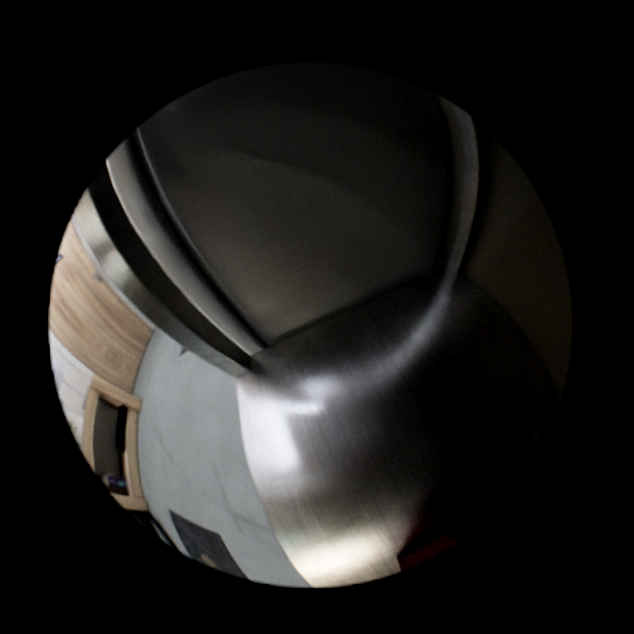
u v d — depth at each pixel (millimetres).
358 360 181
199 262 149
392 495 65
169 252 111
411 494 57
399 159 97
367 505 65
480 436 57
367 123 54
